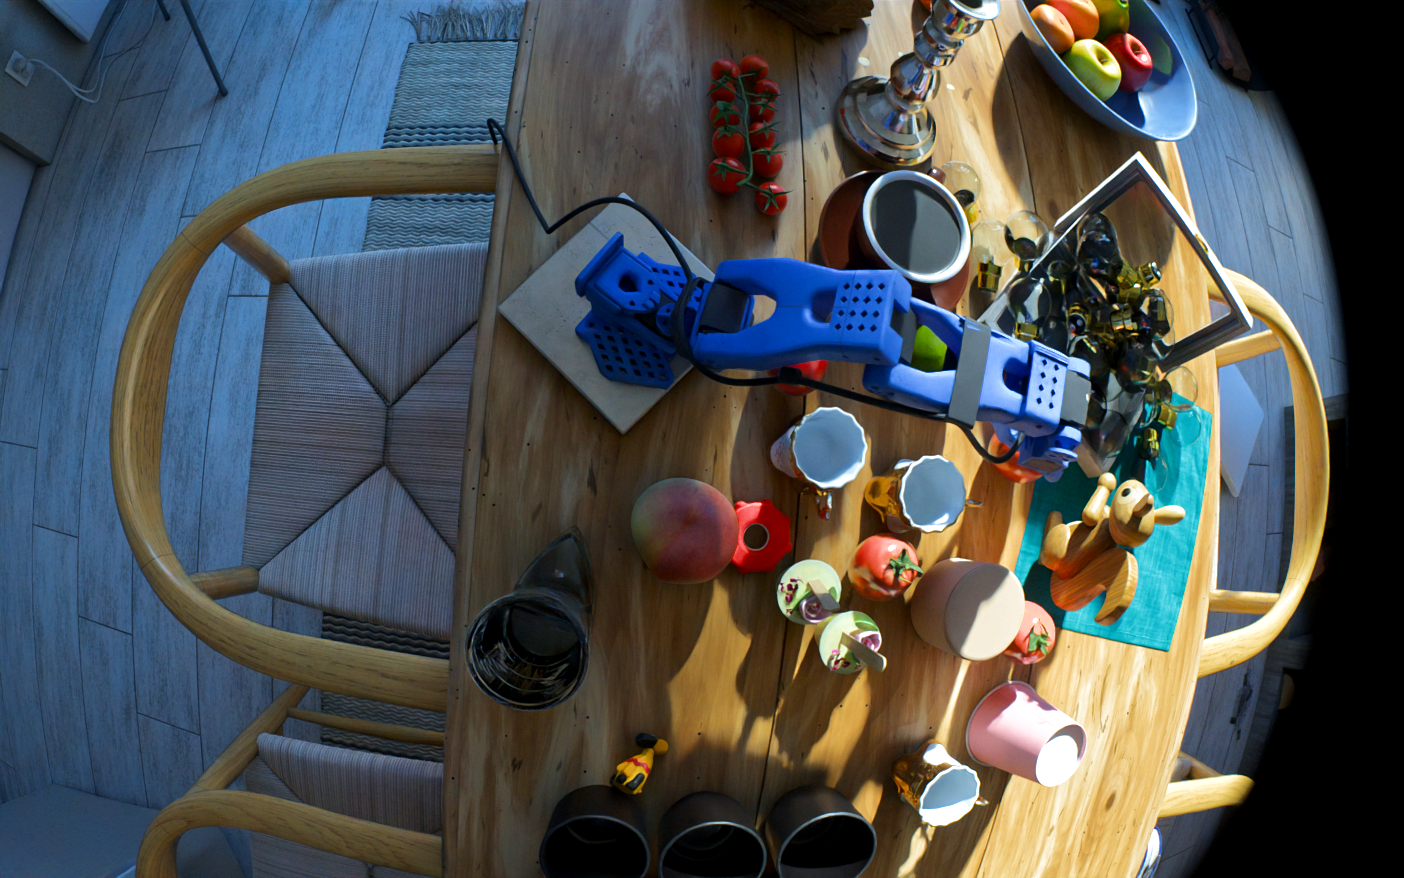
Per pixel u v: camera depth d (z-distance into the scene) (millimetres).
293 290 957
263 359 948
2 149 1357
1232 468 1179
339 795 861
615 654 563
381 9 1515
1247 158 1345
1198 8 1289
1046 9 544
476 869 543
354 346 950
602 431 586
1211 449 544
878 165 599
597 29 635
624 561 572
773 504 571
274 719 965
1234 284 623
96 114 1549
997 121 604
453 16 1497
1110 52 552
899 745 537
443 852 551
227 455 1392
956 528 559
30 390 1450
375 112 1472
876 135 576
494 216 621
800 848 515
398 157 694
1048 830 507
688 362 573
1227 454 1178
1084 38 563
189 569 1366
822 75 618
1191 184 1346
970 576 471
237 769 775
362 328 946
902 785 506
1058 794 512
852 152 606
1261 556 1201
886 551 492
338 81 1491
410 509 923
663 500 512
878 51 619
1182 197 581
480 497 585
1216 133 1361
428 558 901
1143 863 498
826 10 582
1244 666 1162
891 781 533
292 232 1445
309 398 941
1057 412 350
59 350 1456
